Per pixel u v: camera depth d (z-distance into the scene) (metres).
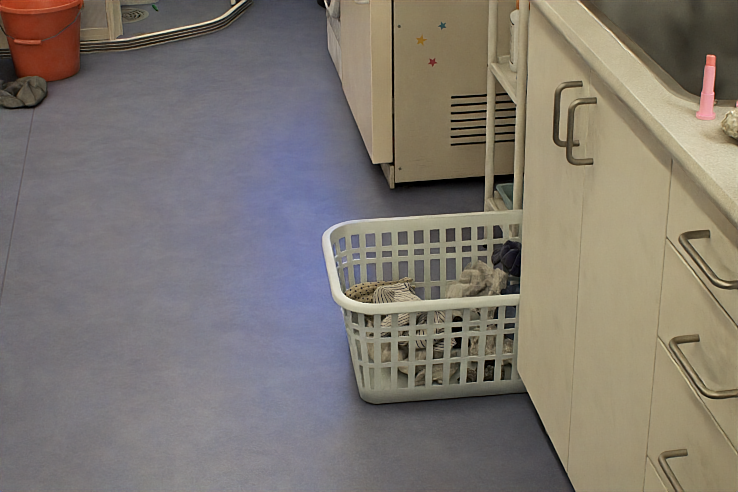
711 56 1.679
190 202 3.703
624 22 2.237
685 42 2.267
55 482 2.579
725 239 1.595
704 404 1.708
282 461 2.632
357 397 2.830
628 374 1.993
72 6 4.500
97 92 4.485
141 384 2.885
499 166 3.750
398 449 2.663
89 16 4.805
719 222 1.608
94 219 3.615
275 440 2.695
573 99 2.157
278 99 4.402
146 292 3.249
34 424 2.755
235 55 4.801
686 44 2.269
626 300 1.976
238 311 3.161
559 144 2.140
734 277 1.577
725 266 1.601
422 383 2.852
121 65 4.724
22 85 4.388
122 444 2.689
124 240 3.500
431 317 2.693
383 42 3.551
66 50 4.563
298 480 2.577
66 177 3.866
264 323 3.110
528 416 2.759
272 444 2.683
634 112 1.781
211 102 4.386
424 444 2.676
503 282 2.822
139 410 2.796
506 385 2.812
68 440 2.703
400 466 2.612
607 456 2.128
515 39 3.141
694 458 1.751
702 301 1.682
